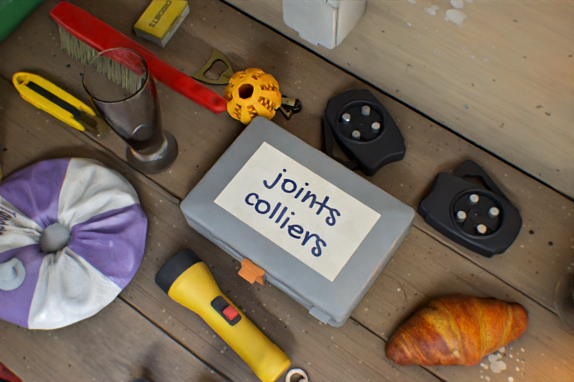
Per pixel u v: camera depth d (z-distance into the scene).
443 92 0.750
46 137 0.821
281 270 0.679
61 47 0.874
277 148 0.739
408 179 0.777
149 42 0.876
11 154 0.813
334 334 0.704
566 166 0.717
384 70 0.790
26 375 0.699
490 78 0.680
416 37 0.702
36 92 0.832
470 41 0.654
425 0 0.648
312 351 0.698
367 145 0.773
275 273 0.679
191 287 0.684
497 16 0.604
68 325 0.720
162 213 0.772
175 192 0.782
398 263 0.734
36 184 0.759
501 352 0.689
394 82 0.797
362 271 0.675
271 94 0.765
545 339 0.693
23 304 0.703
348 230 0.694
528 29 0.593
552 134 0.689
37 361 0.705
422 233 0.748
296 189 0.717
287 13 0.707
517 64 0.638
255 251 0.689
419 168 0.783
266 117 0.777
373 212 0.702
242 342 0.668
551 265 0.726
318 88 0.835
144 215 0.750
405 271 0.730
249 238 0.696
